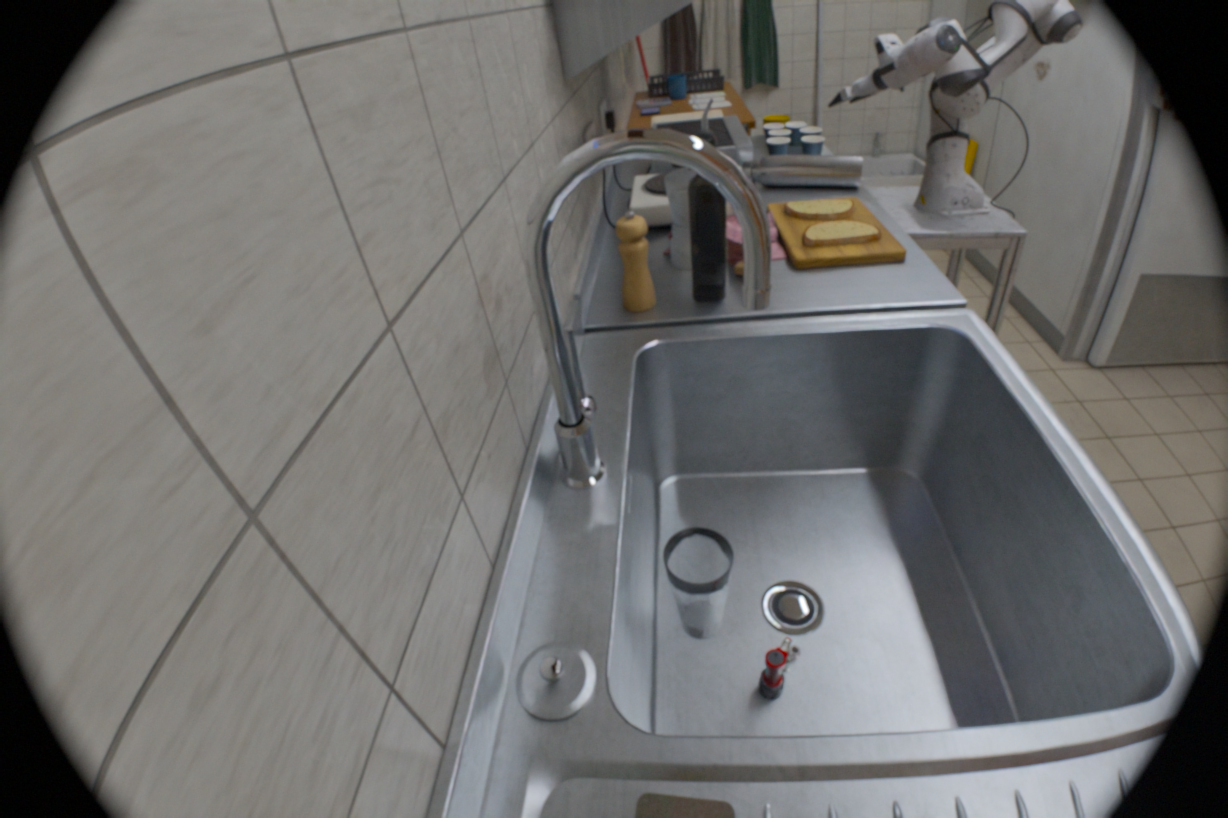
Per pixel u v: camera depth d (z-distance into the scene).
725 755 0.391
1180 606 0.401
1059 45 1.791
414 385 0.358
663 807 0.346
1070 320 1.991
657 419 0.925
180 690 0.171
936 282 0.881
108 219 0.154
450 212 0.426
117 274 0.158
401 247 0.348
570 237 0.888
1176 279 1.711
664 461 0.981
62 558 0.135
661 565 0.865
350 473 0.285
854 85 1.290
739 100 2.166
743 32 2.985
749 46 2.996
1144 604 0.422
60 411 0.139
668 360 0.868
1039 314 2.196
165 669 0.167
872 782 0.365
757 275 0.461
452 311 0.423
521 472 0.571
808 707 0.667
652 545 0.842
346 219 0.289
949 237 1.495
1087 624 0.501
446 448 0.401
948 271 1.939
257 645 0.211
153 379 0.172
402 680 0.320
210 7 0.188
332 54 0.274
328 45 0.270
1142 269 1.715
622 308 0.944
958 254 1.877
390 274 0.334
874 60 3.031
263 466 0.223
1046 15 1.157
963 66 1.140
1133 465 1.605
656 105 2.248
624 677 0.522
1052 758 0.348
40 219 0.130
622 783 0.391
